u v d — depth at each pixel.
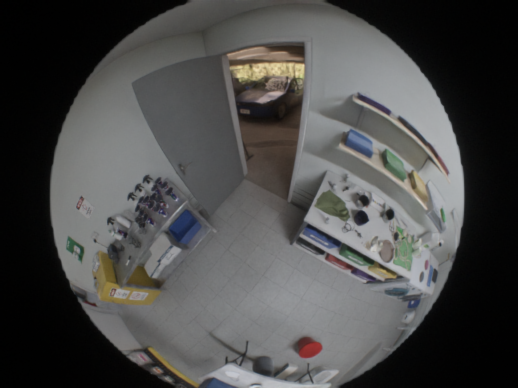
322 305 1.096
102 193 0.603
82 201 0.357
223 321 1.071
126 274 0.627
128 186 0.886
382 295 0.873
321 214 0.899
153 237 0.870
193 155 1.229
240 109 3.471
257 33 0.408
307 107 0.815
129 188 0.904
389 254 0.595
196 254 1.631
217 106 1.140
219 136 1.405
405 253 0.534
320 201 0.947
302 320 1.017
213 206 1.930
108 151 0.545
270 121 3.789
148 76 0.392
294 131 3.314
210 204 1.847
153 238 0.870
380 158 0.581
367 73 0.308
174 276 1.419
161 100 0.634
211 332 0.948
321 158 1.114
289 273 1.421
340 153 0.939
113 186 0.715
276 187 2.207
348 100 0.571
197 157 1.287
